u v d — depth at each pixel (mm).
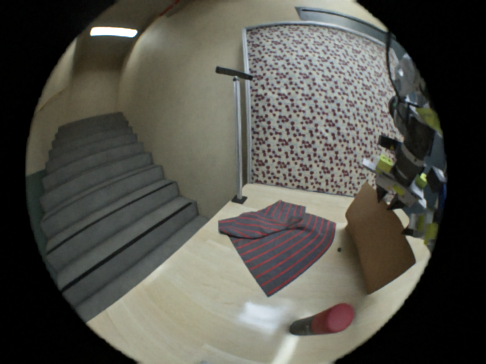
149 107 1179
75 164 549
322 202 495
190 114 910
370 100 276
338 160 489
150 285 166
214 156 931
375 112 283
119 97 1849
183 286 189
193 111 886
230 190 966
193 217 1212
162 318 93
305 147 564
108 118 1380
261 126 630
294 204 508
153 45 824
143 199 926
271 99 550
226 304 157
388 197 338
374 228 144
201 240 343
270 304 150
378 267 77
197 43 625
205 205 1180
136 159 1231
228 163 893
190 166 1099
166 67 859
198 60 695
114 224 636
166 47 759
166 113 1048
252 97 599
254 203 544
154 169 1261
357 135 398
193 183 1156
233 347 55
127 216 765
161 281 188
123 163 1068
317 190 601
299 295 154
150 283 171
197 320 112
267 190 659
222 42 556
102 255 378
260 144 668
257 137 664
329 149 505
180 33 620
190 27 554
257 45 441
